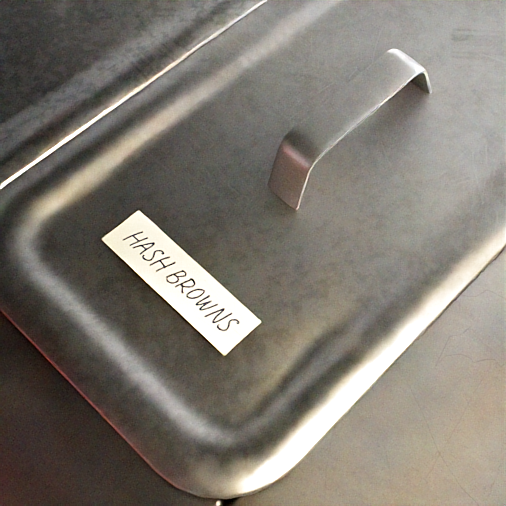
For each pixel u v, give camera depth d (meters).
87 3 0.393
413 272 0.334
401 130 0.370
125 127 0.356
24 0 0.391
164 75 0.372
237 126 0.364
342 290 0.329
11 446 0.292
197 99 0.369
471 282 0.335
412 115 0.375
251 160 0.356
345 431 0.303
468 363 0.320
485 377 0.318
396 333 0.319
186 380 0.306
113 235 0.330
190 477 0.286
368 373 0.310
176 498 0.287
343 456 0.299
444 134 0.371
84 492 0.286
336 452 0.299
